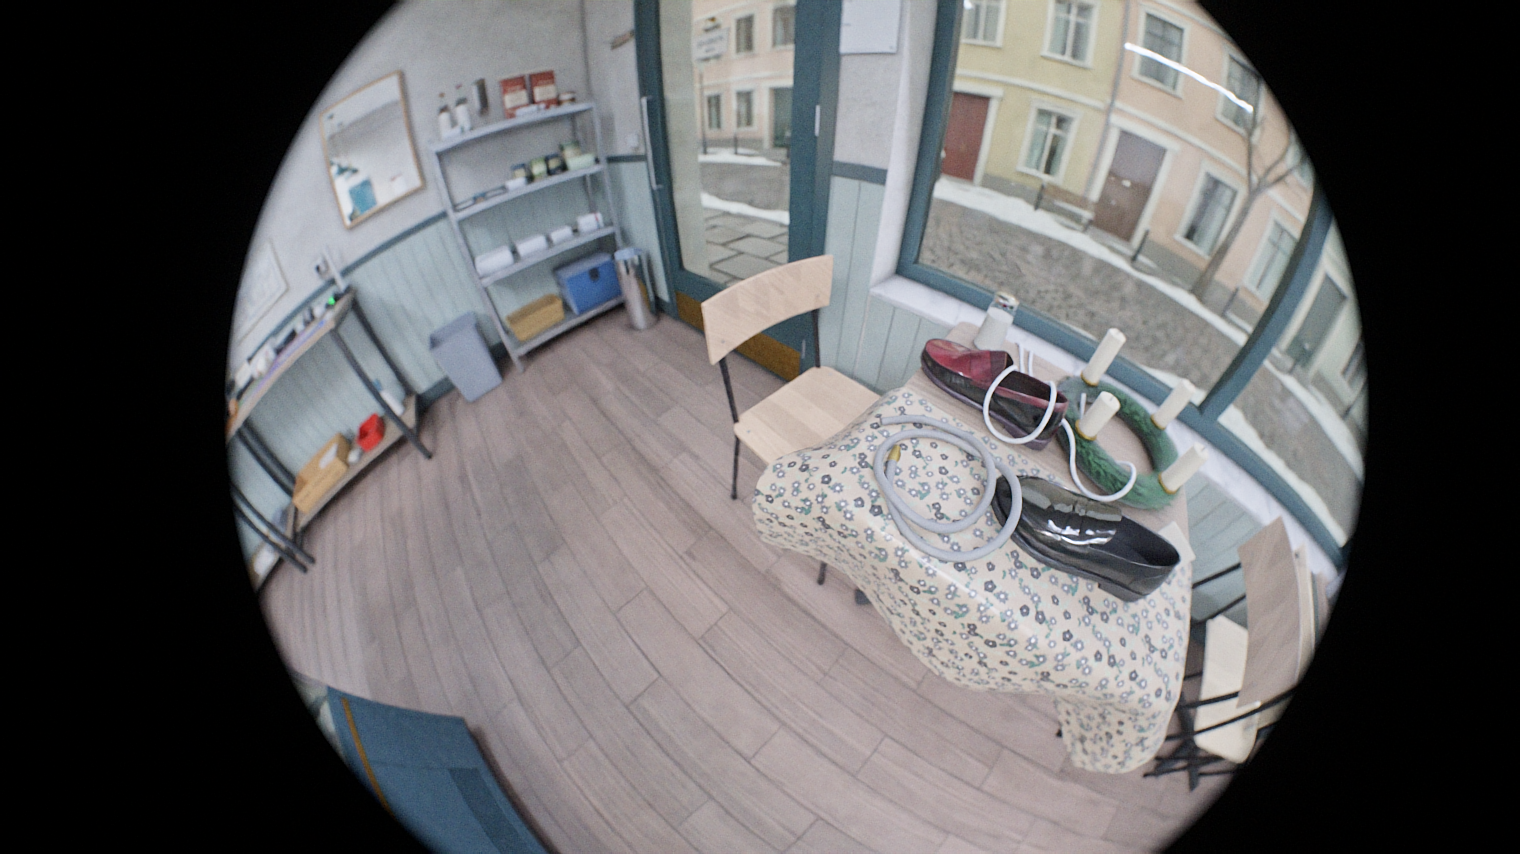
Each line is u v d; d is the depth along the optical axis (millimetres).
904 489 436
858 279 1084
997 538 353
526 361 1795
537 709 648
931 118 771
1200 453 304
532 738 579
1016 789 522
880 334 1151
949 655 393
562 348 1886
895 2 478
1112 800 383
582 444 1376
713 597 979
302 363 670
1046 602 317
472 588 864
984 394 524
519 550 1005
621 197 1756
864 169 839
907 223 1033
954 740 666
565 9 892
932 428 518
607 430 1440
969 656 364
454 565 905
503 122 949
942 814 510
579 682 738
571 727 637
